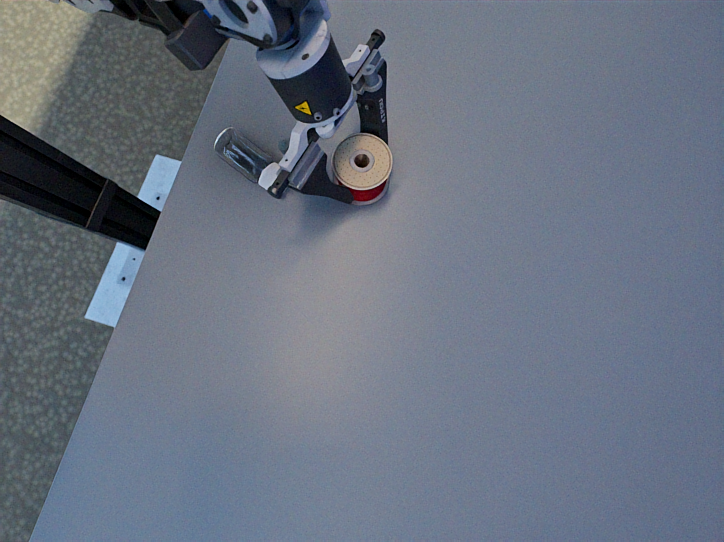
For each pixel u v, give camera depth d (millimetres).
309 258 392
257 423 361
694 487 351
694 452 357
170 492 350
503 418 362
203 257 392
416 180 408
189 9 243
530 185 407
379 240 395
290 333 377
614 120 422
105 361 372
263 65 250
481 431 360
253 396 366
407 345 375
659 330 378
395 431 360
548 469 354
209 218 400
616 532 344
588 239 396
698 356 374
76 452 356
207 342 375
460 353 374
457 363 372
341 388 367
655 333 378
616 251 394
